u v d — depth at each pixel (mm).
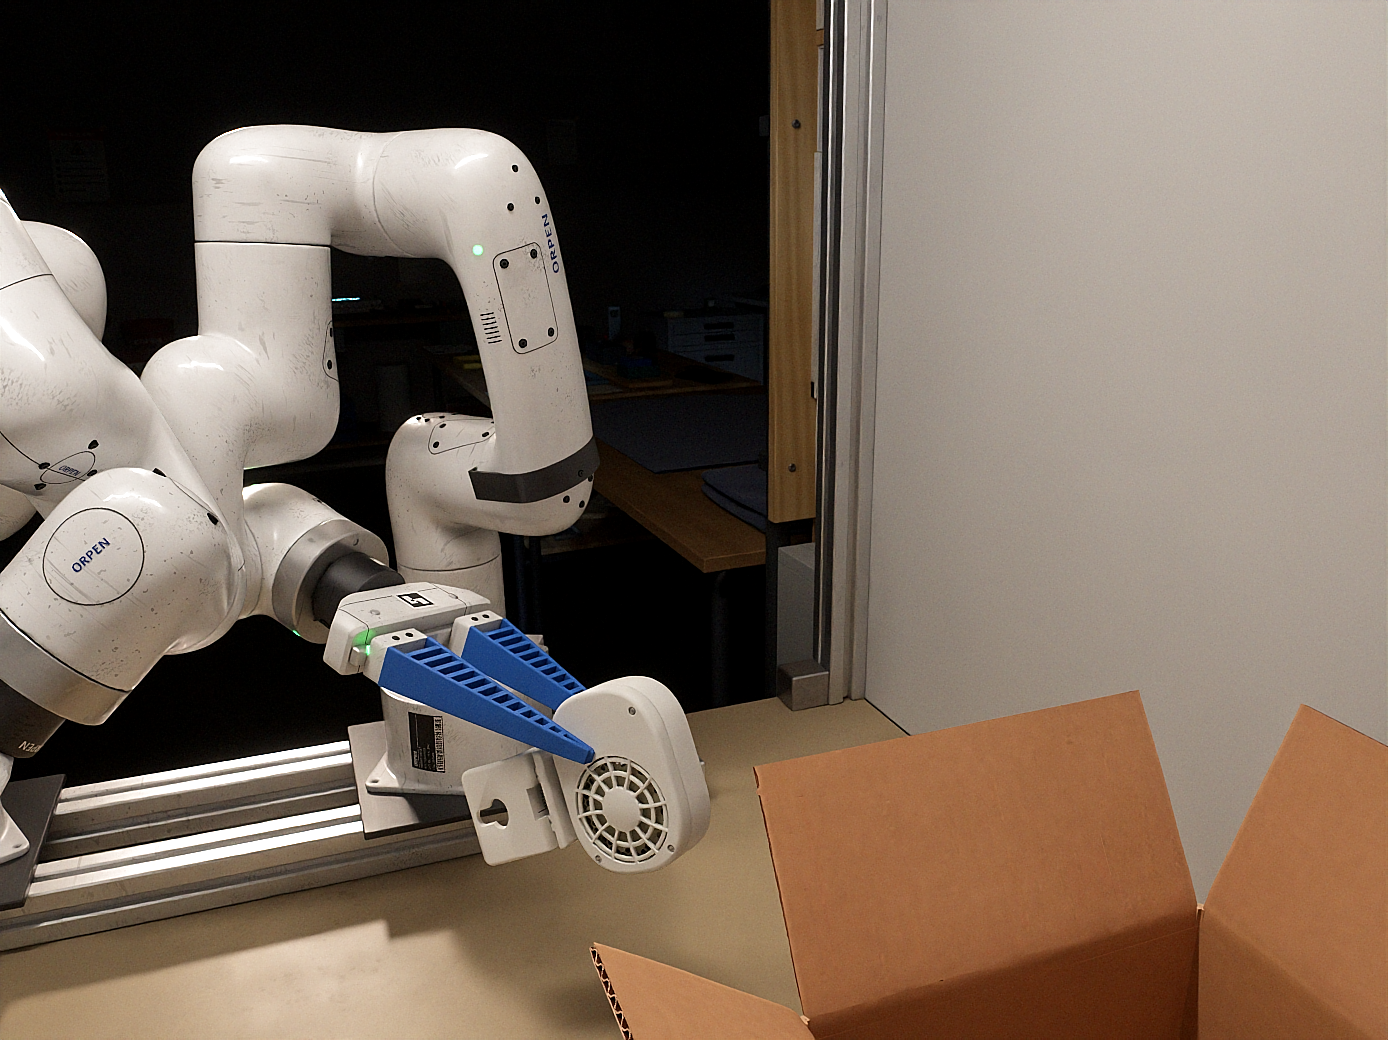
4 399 458
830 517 1004
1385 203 504
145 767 2411
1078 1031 485
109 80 4376
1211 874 659
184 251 4656
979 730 487
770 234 1244
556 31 5018
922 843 463
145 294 4640
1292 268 557
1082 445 728
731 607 2992
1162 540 668
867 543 1016
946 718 929
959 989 451
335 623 588
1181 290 630
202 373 597
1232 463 610
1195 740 660
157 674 2897
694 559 1454
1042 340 754
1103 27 662
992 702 861
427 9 4778
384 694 820
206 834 774
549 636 3125
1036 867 474
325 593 639
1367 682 543
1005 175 769
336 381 674
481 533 807
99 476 471
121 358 4073
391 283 5031
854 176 913
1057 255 728
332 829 780
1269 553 593
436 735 800
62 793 829
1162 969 493
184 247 4652
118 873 728
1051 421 755
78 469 501
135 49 4383
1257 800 480
